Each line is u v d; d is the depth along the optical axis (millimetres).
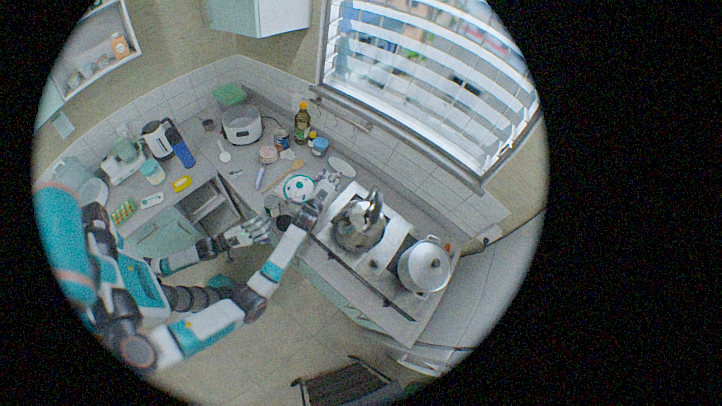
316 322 1227
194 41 996
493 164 506
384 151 870
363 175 998
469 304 463
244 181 977
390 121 782
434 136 700
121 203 877
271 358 1051
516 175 417
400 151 799
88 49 552
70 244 170
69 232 181
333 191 694
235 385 883
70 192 231
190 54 1034
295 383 869
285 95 1174
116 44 555
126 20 500
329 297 1171
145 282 414
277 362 1031
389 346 724
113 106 854
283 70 1047
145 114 1046
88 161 871
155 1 667
